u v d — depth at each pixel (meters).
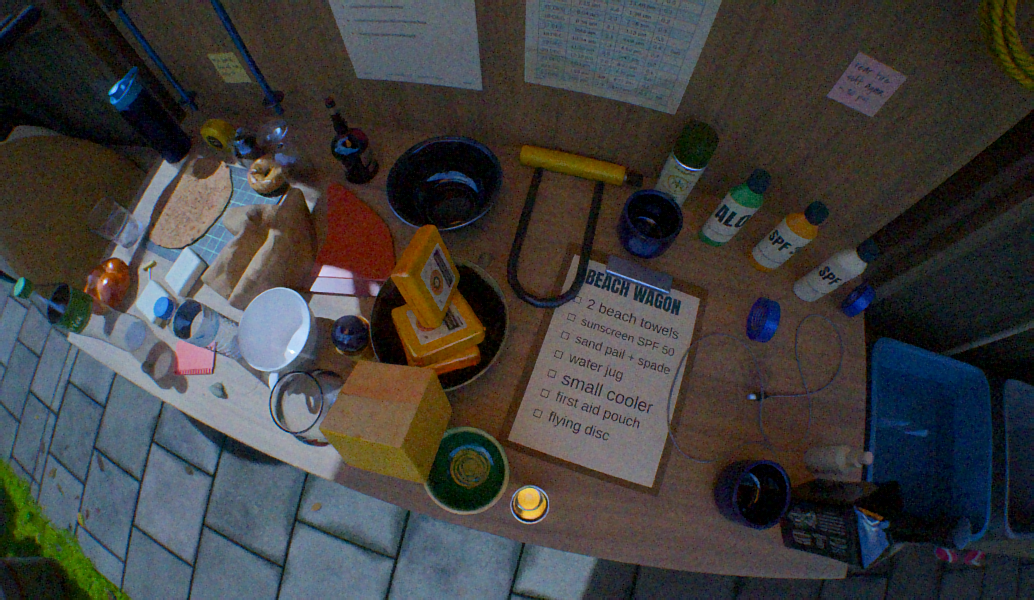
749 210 0.499
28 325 1.409
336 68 0.557
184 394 0.514
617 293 0.573
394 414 0.372
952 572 1.059
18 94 0.724
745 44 0.374
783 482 0.426
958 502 0.612
